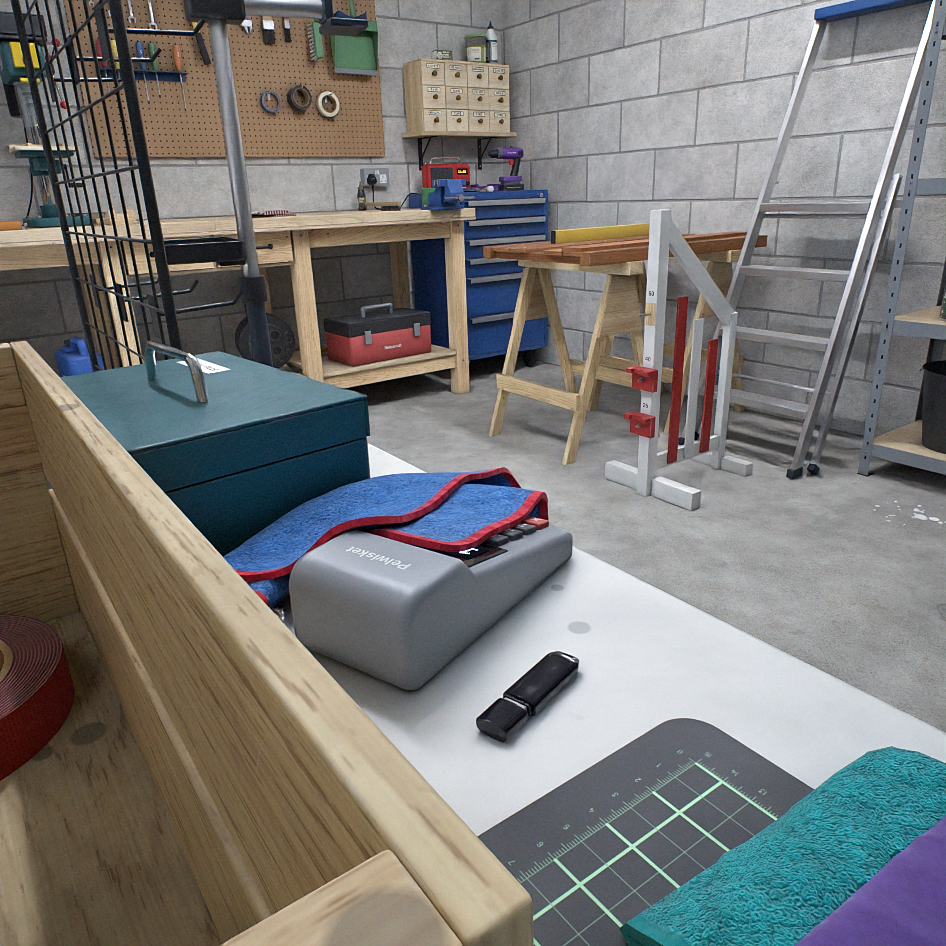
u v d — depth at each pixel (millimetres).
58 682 323
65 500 314
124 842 263
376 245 3983
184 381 588
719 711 333
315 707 96
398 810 80
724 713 331
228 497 476
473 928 67
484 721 321
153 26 3095
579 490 2525
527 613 415
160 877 249
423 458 2886
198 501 463
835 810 250
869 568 1951
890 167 2407
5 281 3057
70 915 237
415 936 66
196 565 135
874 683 1505
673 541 2138
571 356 4223
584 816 276
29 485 382
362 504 490
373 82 3706
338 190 3778
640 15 3324
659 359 2299
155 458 438
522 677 348
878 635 1663
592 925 235
